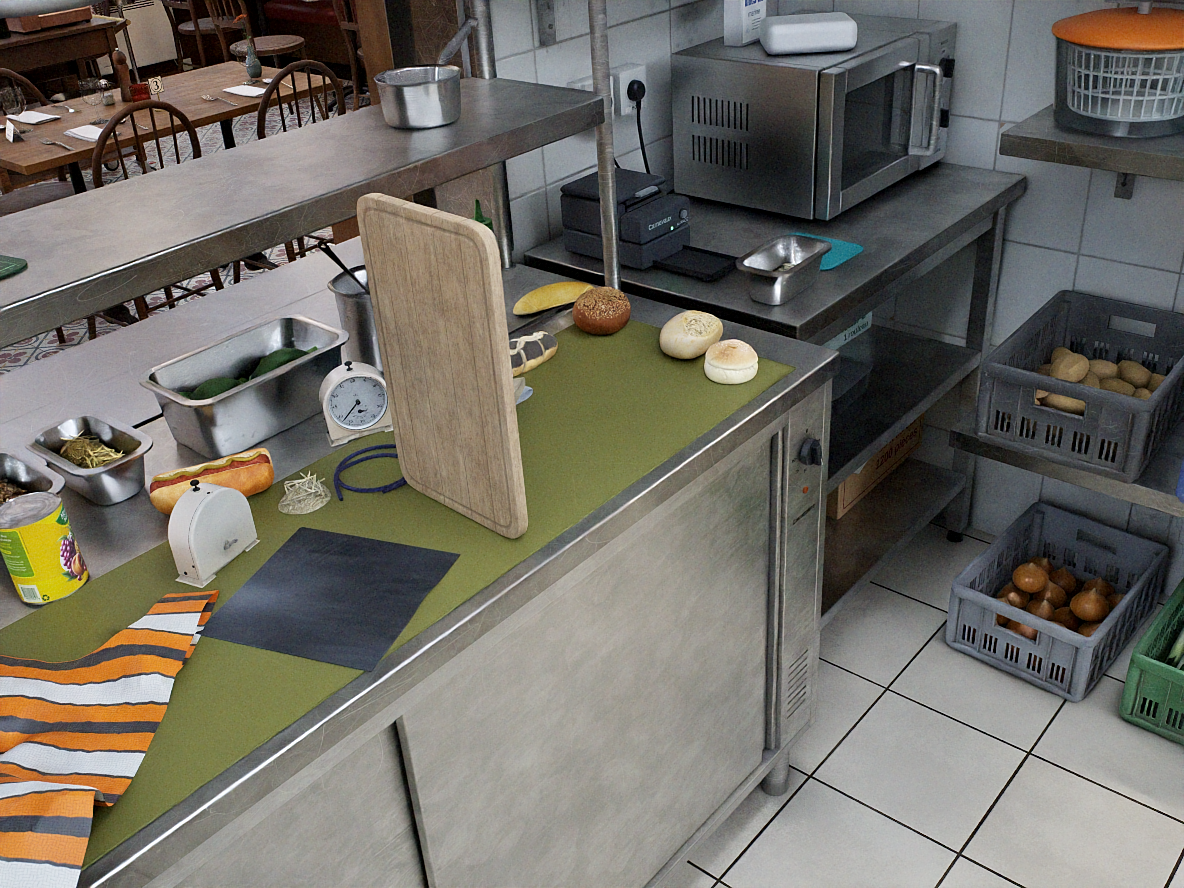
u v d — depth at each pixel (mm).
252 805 1065
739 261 1881
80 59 5750
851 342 2610
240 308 1994
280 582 1294
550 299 1893
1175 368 2057
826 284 1943
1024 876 1971
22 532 1246
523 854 1484
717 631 1720
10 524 1248
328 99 7162
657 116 2382
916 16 2404
